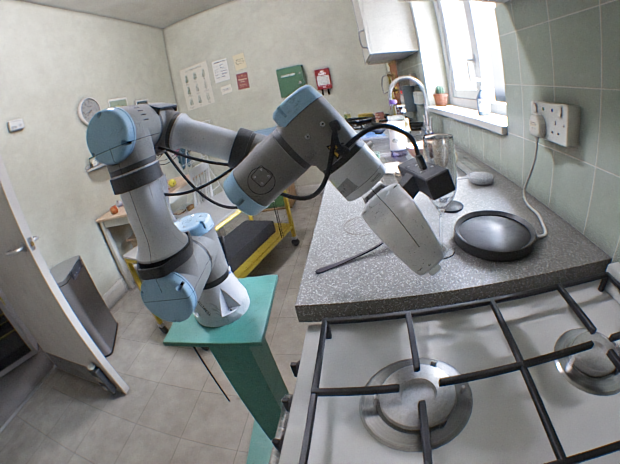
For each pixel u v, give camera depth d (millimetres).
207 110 3474
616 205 324
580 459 137
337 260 564
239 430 1076
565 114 395
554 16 357
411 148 1065
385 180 961
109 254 2241
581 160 408
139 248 376
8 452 808
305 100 300
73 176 1866
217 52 3117
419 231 271
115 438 999
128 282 2361
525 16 448
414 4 1329
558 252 411
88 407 1166
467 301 420
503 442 210
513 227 500
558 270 372
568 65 372
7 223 843
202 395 1280
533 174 618
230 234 2307
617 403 182
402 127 1151
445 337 380
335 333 443
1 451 803
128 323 1917
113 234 2320
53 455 849
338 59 3018
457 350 352
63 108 1706
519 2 447
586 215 414
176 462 911
